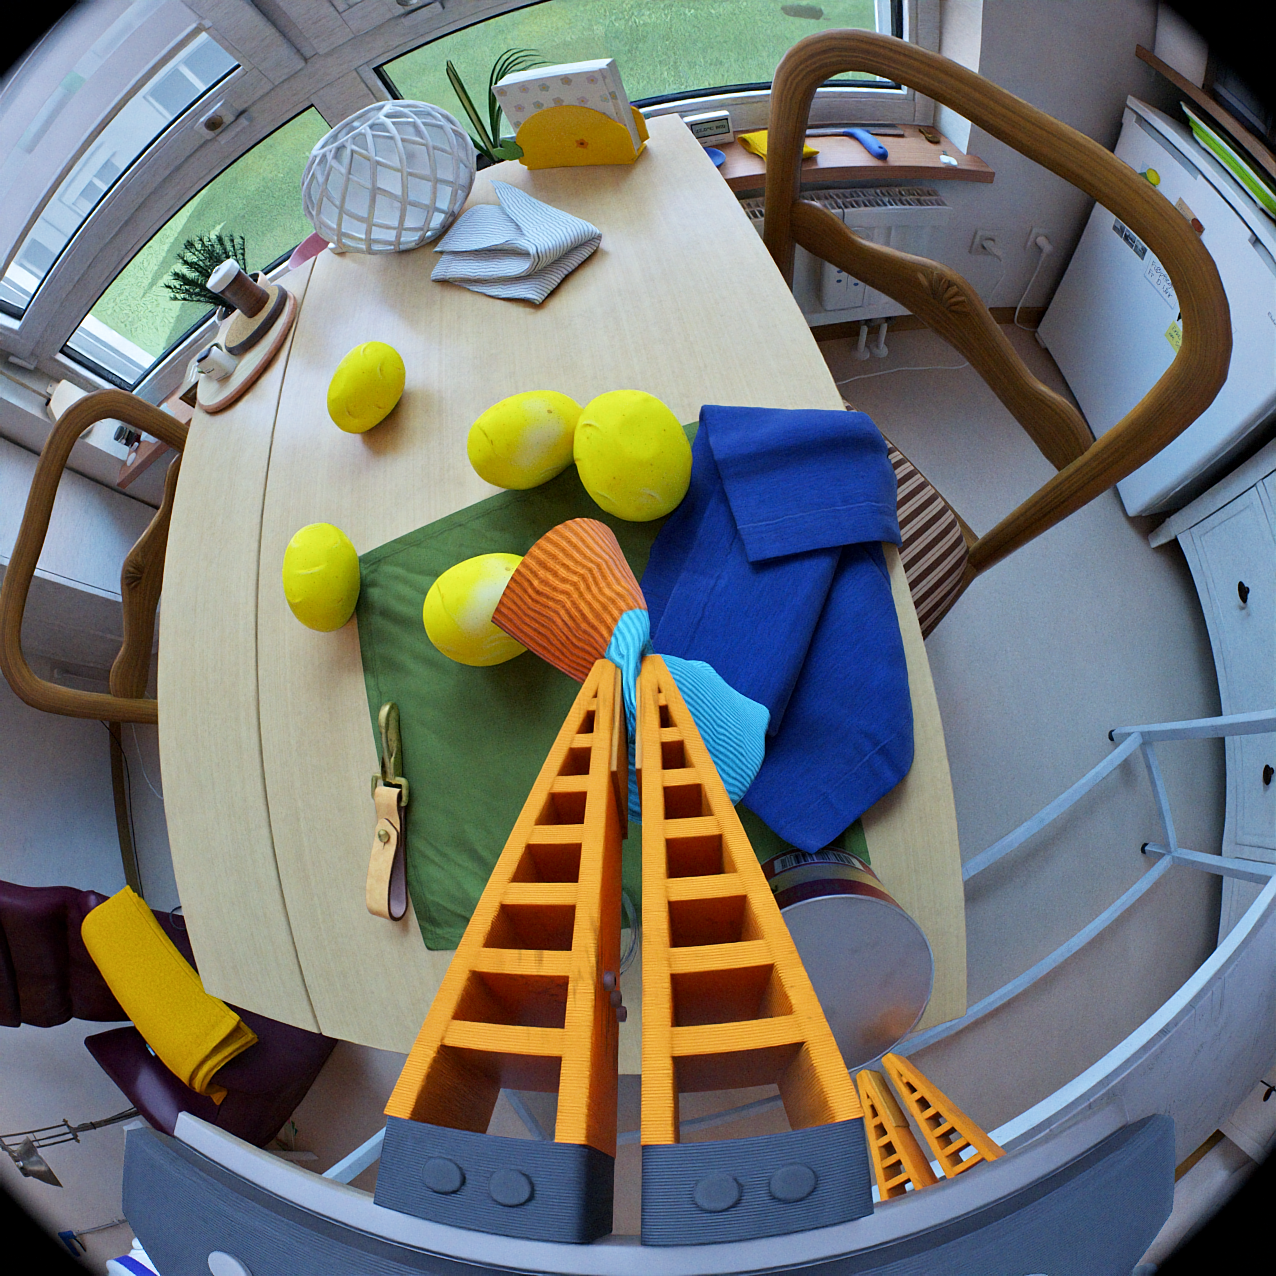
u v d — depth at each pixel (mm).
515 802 330
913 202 639
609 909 69
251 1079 626
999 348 369
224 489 468
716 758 135
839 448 296
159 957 661
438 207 401
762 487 309
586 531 129
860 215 663
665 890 63
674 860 74
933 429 1027
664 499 302
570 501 358
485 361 404
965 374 1027
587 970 54
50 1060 531
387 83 466
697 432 341
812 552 292
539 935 68
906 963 175
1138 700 804
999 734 890
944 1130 106
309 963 346
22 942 464
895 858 271
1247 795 503
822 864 241
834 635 290
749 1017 62
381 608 380
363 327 459
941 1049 773
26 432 635
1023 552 935
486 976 55
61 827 1113
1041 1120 180
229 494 464
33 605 843
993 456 983
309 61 350
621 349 375
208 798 400
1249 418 366
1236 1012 116
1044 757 854
